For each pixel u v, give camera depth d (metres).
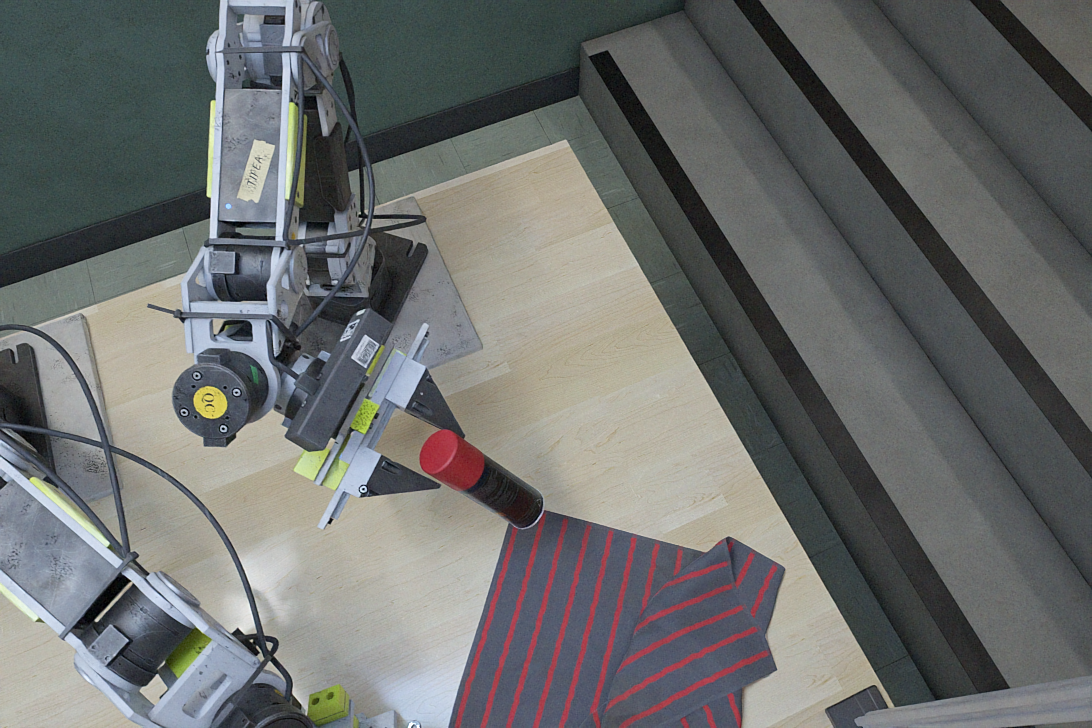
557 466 1.001
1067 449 1.380
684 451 1.008
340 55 0.852
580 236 1.147
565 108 2.163
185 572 0.949
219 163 0.714
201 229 2.005
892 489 1.525
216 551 0.960
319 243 0.912
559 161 1.205
